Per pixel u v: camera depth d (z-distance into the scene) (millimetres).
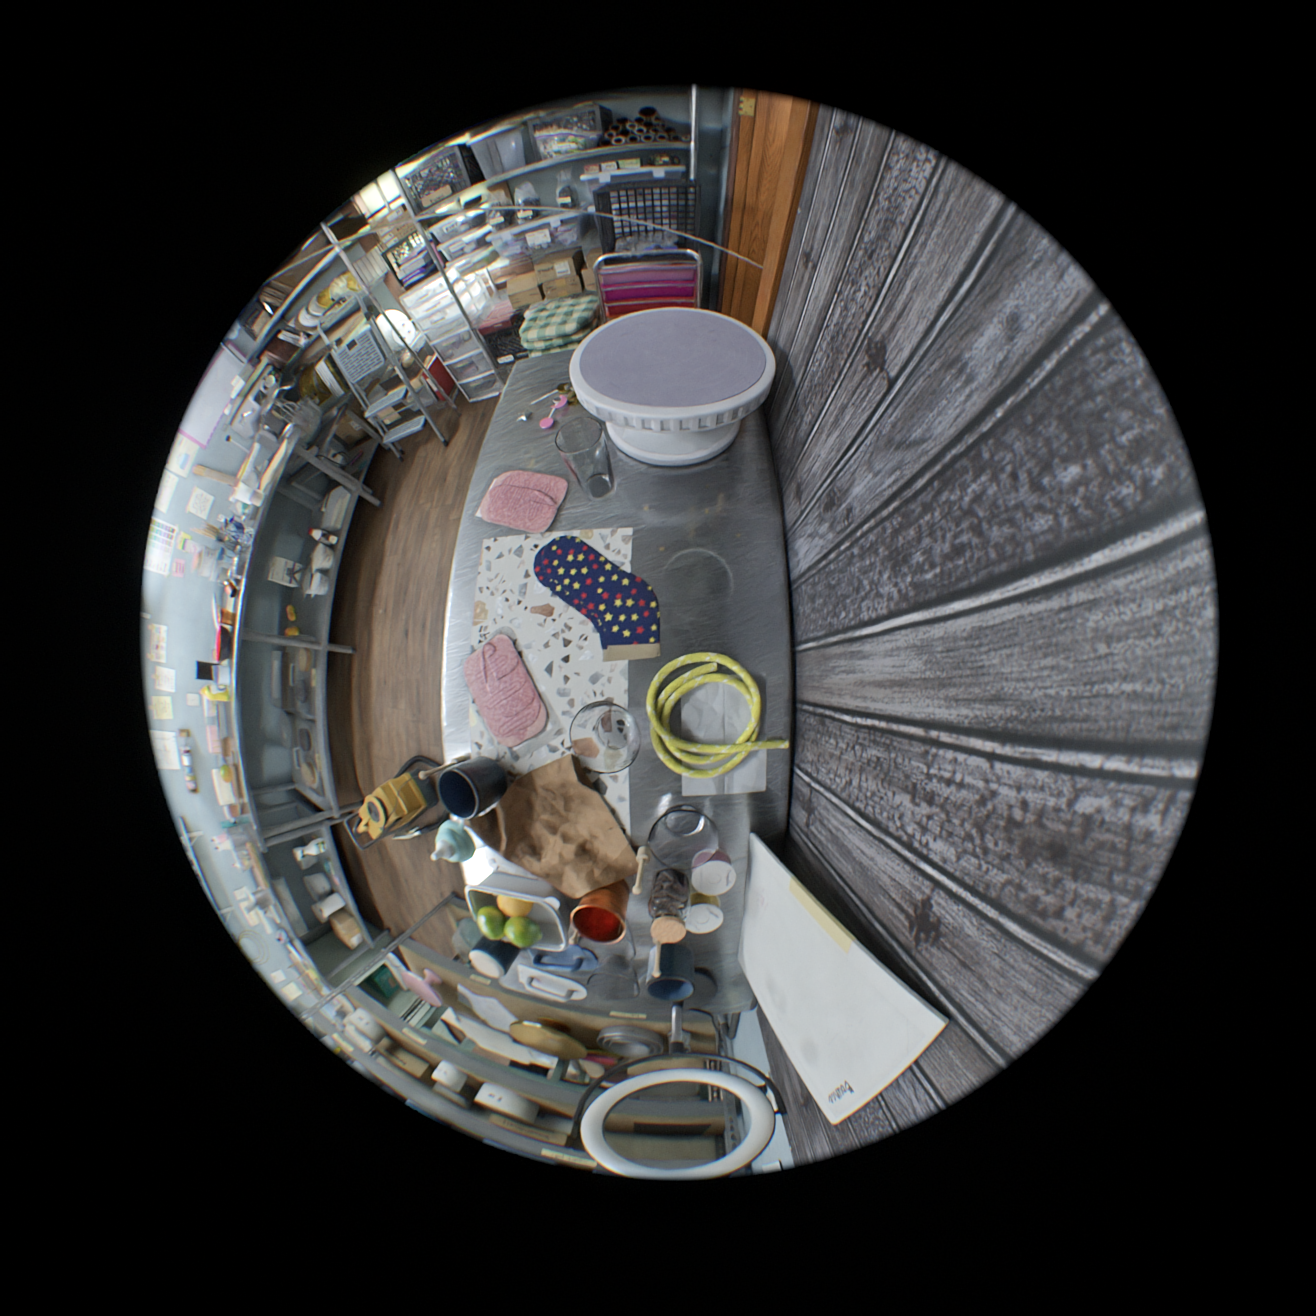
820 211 135
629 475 510
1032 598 97
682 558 489
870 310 165
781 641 472
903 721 214
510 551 491
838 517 324
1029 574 98
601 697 460
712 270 1064
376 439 1364
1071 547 67
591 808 434
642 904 414
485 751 447
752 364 363
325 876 832
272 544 900
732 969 388
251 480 479
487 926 314
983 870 95
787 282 306
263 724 806
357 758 1265
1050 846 56
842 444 289
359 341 604
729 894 417
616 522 498
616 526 497
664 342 370
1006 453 96
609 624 470
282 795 824
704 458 501
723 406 351
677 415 349
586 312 852
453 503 1471
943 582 172
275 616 996
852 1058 79
